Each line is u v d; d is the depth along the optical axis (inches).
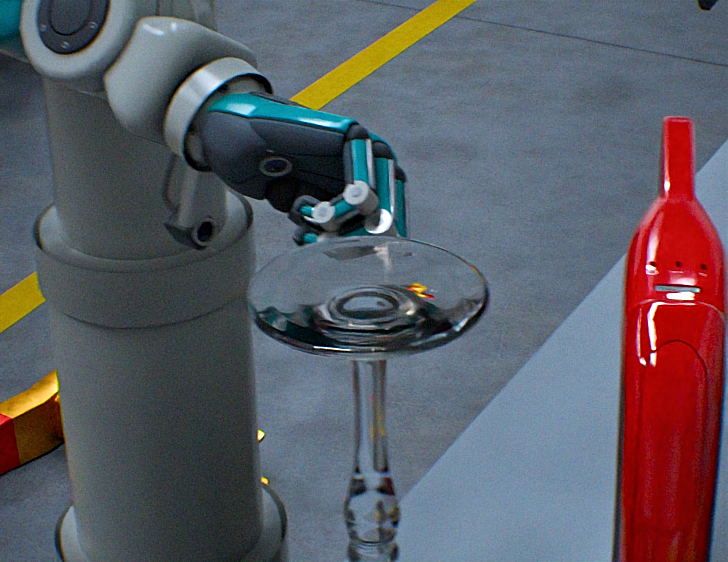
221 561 39.71
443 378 101.12
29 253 115.51
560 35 147.61
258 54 145.14
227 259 36.52
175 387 37.17
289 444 95.61
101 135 34.83
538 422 32.25
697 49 144.51
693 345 22.81
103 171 35.21
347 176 24.79
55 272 36.36
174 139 26.45
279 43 147.20
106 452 38.06
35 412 93.52
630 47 145.04
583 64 141.91
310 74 141.10
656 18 150.90
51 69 27.17
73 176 35.61
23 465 94.24
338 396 99.70
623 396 23.10
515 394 33.10
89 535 39.75
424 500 30.24
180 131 26.25
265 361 103.14
